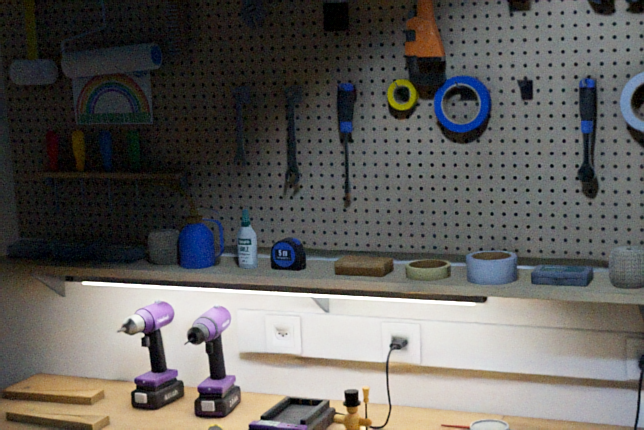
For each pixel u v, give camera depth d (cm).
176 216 279.9
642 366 238.5
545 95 241.5
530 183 246.0
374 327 265.9
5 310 308.1
